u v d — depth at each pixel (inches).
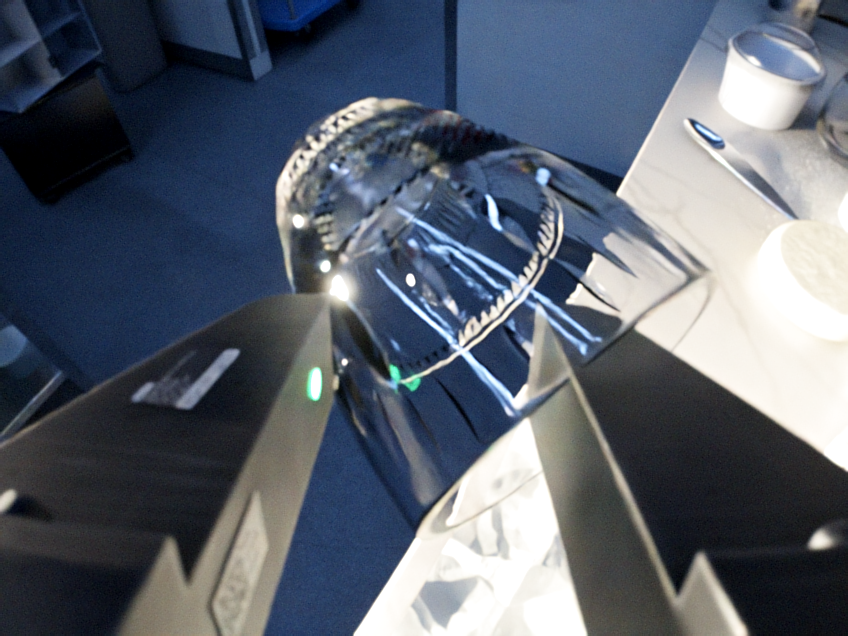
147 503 2.00
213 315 58.91
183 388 2.81
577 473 2.92
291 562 43.18
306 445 3.53
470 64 64.76
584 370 3.19
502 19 57.80
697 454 2.43
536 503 10.26
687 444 2.51
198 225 67.76
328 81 87.87
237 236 66.21
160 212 69.69
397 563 43.01
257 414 2.63
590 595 2.53
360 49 94.49
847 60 21.35
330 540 44.25
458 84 68.08
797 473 2.29
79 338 57.58
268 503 2.63
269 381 2.94
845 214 14.48
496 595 9.27
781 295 12.47
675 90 19.05
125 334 57.72
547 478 3.61
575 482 2.95
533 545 9.78
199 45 89.99
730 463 2.37
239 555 2.14
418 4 106.20
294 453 3.19
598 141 63.07
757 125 17.58
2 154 81.84
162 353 3.20
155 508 1.98
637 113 57.46
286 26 88.27
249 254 64.27
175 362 3.08
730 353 12.15
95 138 70.82
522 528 9.98
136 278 62.70
